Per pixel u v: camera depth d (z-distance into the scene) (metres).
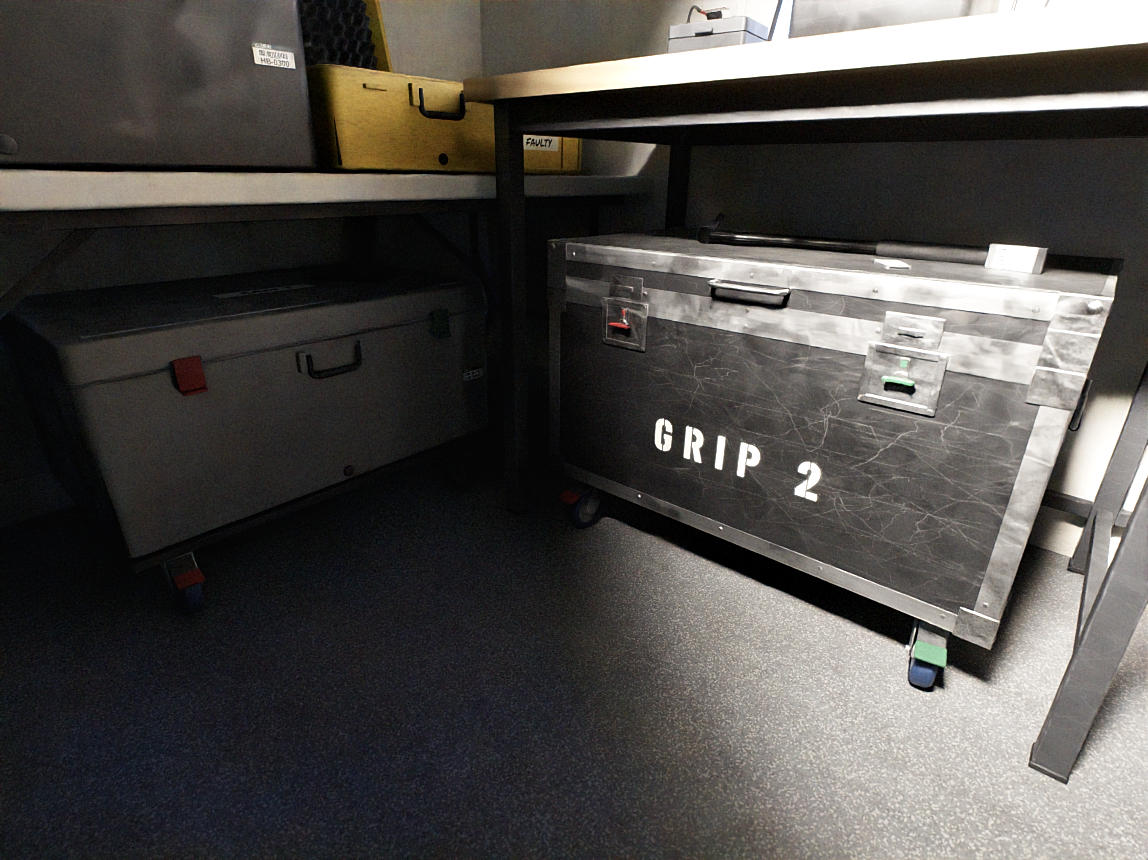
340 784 0.810
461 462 1.524
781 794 0.805
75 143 0.769
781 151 1.480
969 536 0.850
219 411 1.039
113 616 1.106
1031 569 1.276
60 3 0.725
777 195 1.515
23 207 0.738
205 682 0.967
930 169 1.295
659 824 0.766
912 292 0.809
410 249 1.987
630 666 1.010
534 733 0.887
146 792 0.796
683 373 1.079
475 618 1.114
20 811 0.770
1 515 1.364
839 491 0.954
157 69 0.811
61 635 1.060
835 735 0.891
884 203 1.369
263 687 0.959
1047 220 1.195
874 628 1.103
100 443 0.923
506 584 1.207
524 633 1.079
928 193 1.310
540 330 2.182
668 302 1.055
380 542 1.337
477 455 1.526
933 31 0.653
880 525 0.927
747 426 1.026
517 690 0.960
